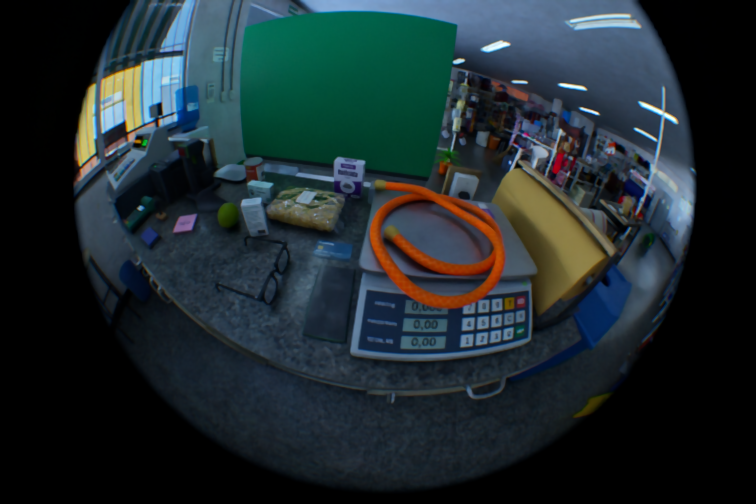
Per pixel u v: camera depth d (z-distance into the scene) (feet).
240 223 1.407
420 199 1.409
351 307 0.986
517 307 0.767
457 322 0.751
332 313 0.903
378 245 0.907
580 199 7.999
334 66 3.111
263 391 1.479
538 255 1.040
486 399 1.644
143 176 1.045
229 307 0.748
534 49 8.434
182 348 1.239
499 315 0.750
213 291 0.788
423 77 3.125
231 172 2.141
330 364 0.648
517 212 1.425
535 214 1.199
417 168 3.935
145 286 1.567
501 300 0.799
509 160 12.754
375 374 0.632
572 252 0.753
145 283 1.627
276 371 1.988
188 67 3.189
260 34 2.727
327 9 8.999
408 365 0.688
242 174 2.140
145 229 0.841
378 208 1.290
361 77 3.194
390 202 1.264
